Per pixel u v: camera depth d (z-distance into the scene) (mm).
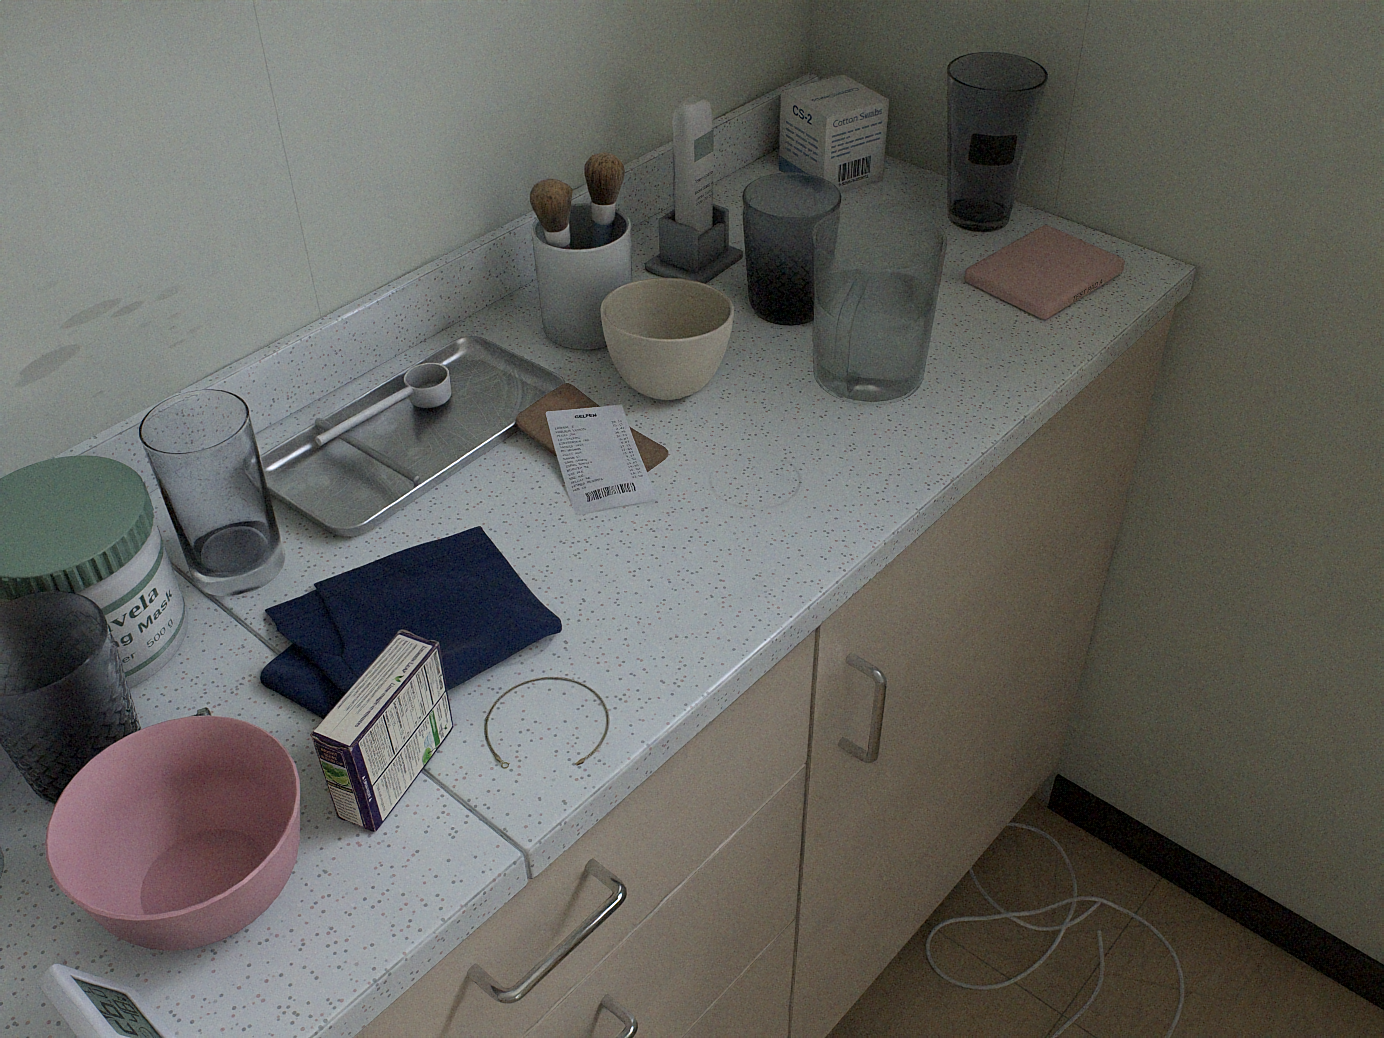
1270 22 1053
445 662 809
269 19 896
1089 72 1182
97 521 781
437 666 761
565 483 971
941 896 1513
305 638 848
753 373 1079
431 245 1099
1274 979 1533
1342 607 1282
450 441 1011
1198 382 1267
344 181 1003
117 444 931
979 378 1071
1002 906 1616
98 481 809
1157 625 1454
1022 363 1086
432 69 1021
